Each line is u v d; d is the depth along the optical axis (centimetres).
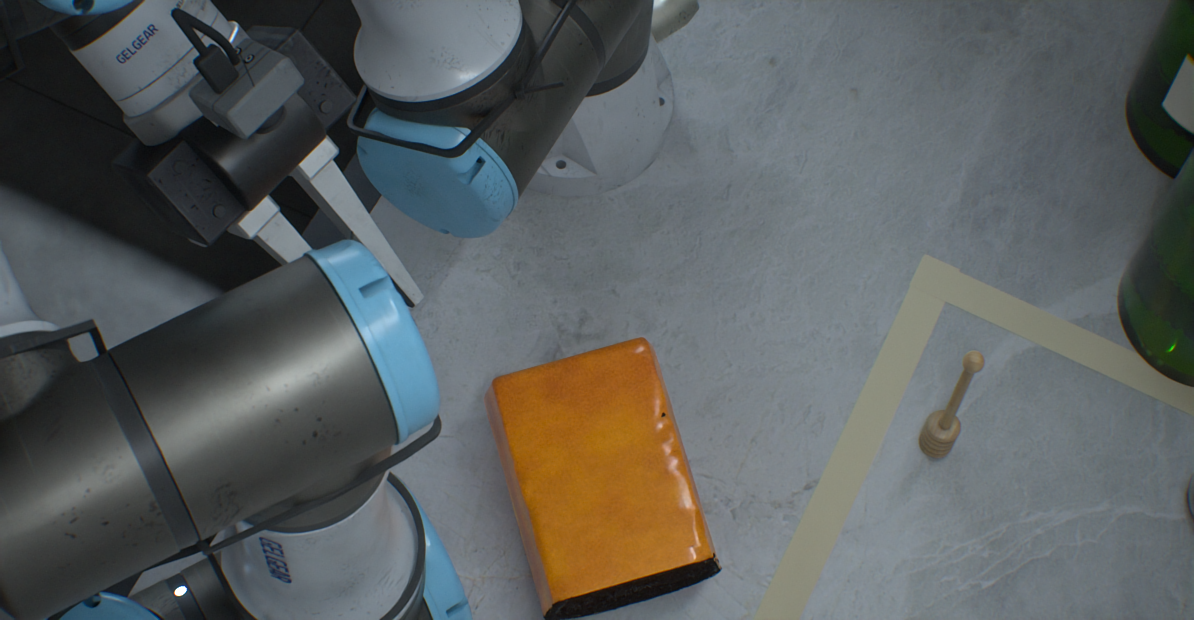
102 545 62.5
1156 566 107.1
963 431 110.9
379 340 64.7
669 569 98.5
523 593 105.5
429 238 116.1
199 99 78.1
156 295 205.5
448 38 93.5
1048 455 110.3
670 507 99.4
